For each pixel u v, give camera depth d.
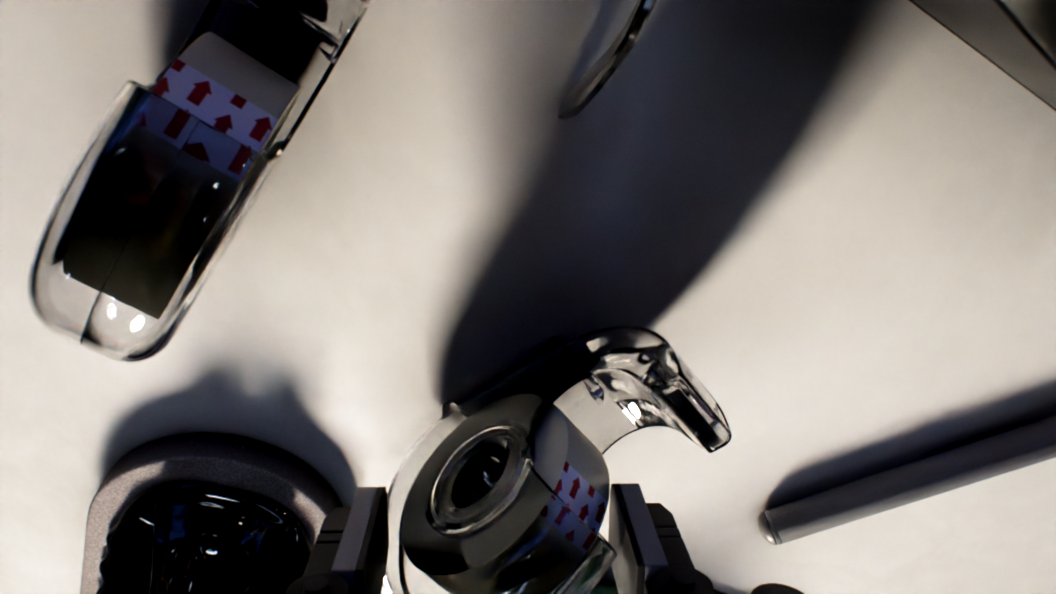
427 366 0.228
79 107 0.182
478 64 0.179
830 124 0.190
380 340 0.222
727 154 0.194
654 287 0.215
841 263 0.213
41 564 0.270
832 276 0.215
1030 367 0.236
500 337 0.223
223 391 0.230
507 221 0.202
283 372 0.227
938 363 0.234
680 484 0.259
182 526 0.230
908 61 0.182
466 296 0.215
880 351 0.230
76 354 0.221
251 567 0.232
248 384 0.229
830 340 0.227
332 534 0.178
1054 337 0.230
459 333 0.222
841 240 0.209
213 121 0.129
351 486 0.254
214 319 0.216
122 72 0.178
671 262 0.211
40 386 0.227
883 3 0.175
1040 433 0.239
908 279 0.216
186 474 0.233
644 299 0.217
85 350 0.220
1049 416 0.247
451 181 0.195
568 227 0.204
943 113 0.190
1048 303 0.223
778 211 0.203
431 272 0.210
